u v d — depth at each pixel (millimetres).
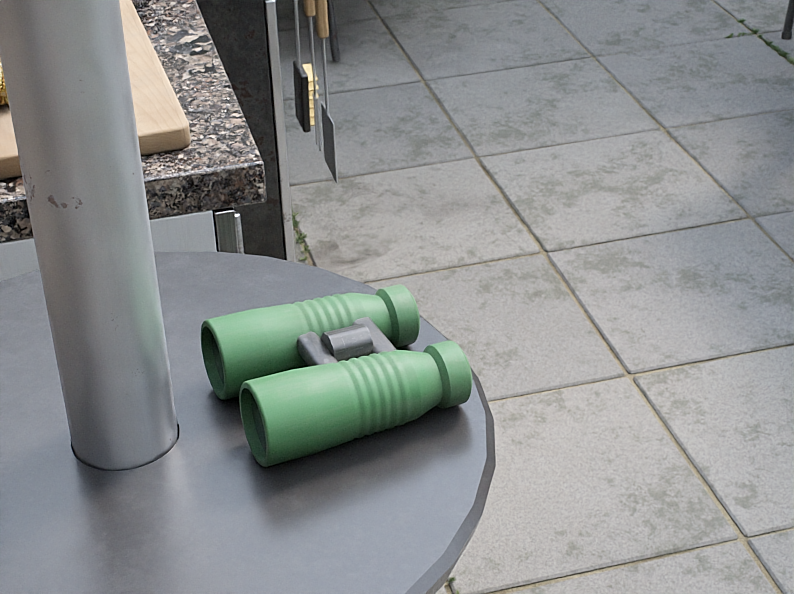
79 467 780
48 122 671
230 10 2346
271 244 2584
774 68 3618
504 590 2109
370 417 772
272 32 2385
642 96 3506
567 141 3318
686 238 2929
